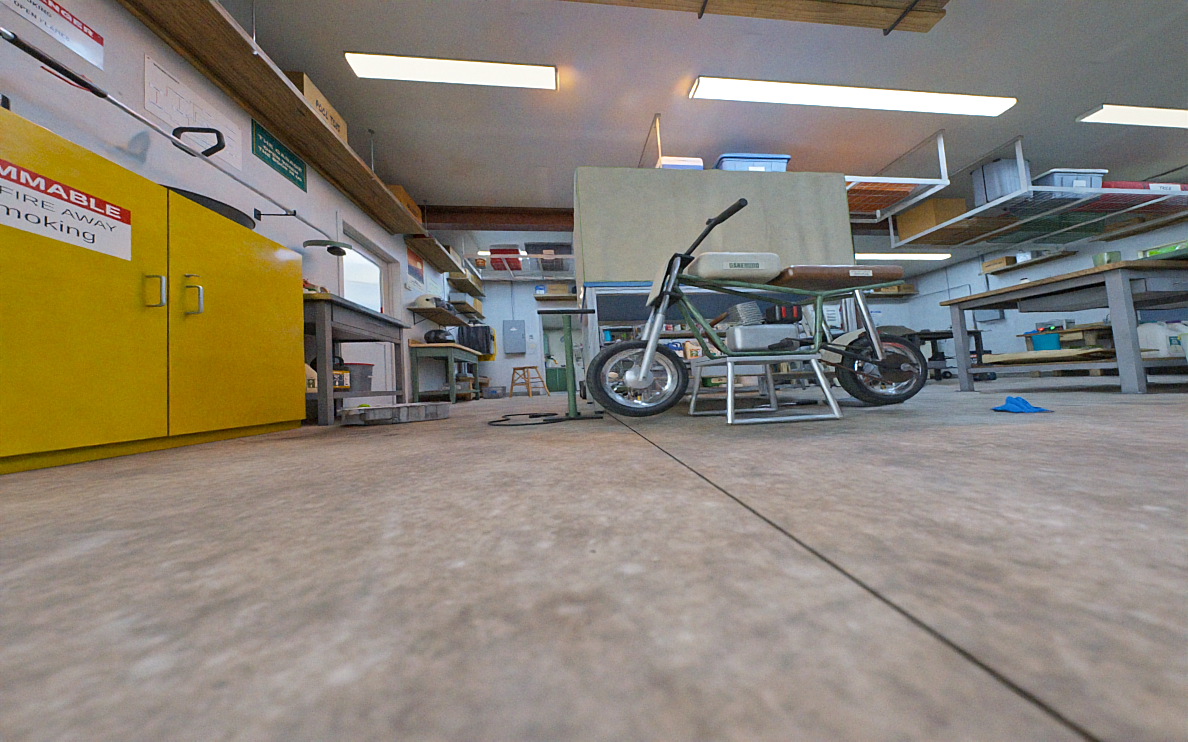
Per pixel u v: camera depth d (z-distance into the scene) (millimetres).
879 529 311
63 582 275
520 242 4514
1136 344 1603
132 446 957
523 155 2827
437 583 252
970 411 1172
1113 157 3177
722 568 257
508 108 2347
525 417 1640
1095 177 3028
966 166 3192
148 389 985
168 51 1499
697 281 1224
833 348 1188
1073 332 4423
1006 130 2760
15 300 756
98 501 502
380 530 354
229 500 481
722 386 3617
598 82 2173
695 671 167
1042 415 1005
